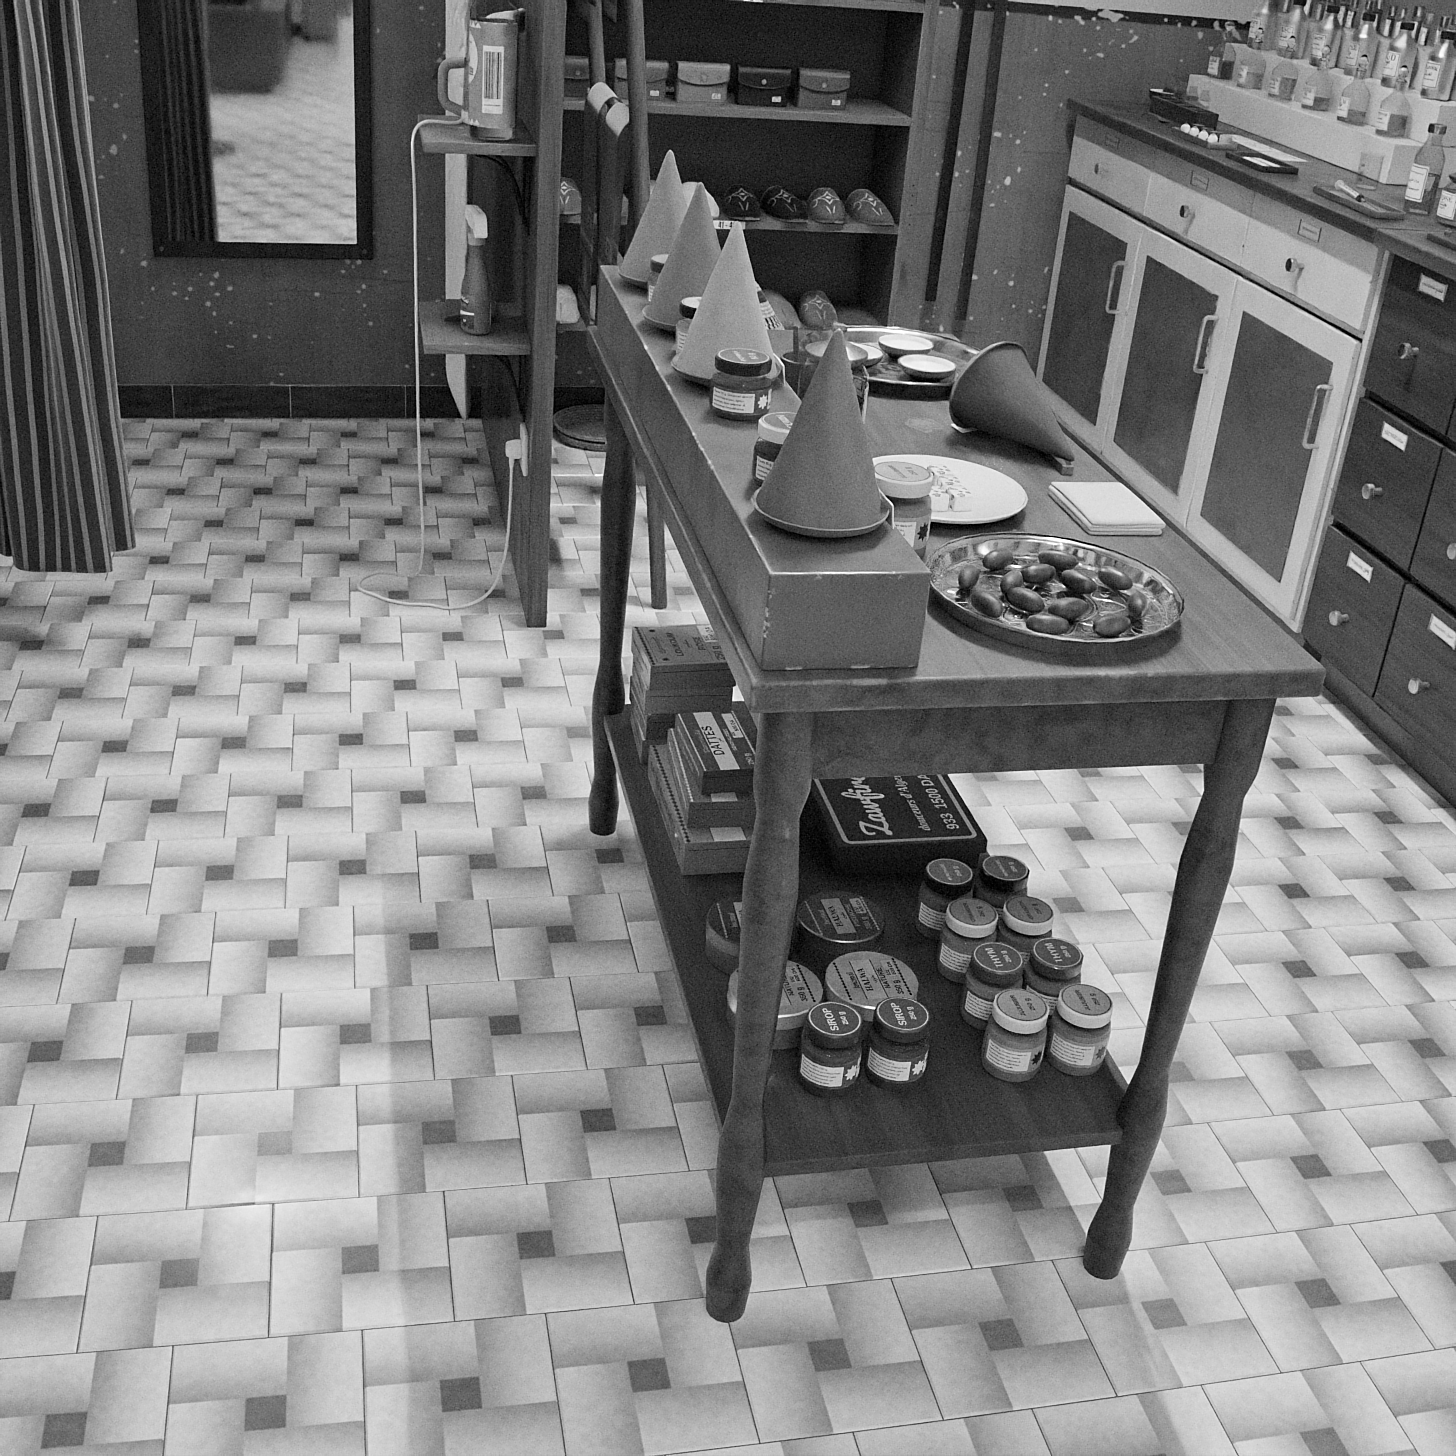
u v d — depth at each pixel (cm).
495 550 365.6
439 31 395.2
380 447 418.5
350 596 339.7
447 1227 191.0
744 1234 175.7
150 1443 161.7
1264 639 156.2
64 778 270.1
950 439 201.4
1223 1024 235.2
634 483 240.4
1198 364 370.6
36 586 332.7
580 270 358.8
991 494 182.7
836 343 140.3
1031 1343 181.8
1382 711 316.5
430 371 434.6
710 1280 179.4
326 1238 187.7
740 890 216.8
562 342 437.9
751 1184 171.4
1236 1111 218.7
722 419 172.6
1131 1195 184.8
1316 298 323.6
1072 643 148.6
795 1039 188.8
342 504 382.9
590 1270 186.7
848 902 207.3
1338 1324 186.8
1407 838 285.1
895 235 413.8
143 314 412.9
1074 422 438.2
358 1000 225.8
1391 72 358.5
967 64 418.0
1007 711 151.4
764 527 146.9
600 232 328.1
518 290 331.7
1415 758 306.6
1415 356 293.1
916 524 163.6
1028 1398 175.1
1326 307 320.3
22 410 289.3
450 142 288.9
